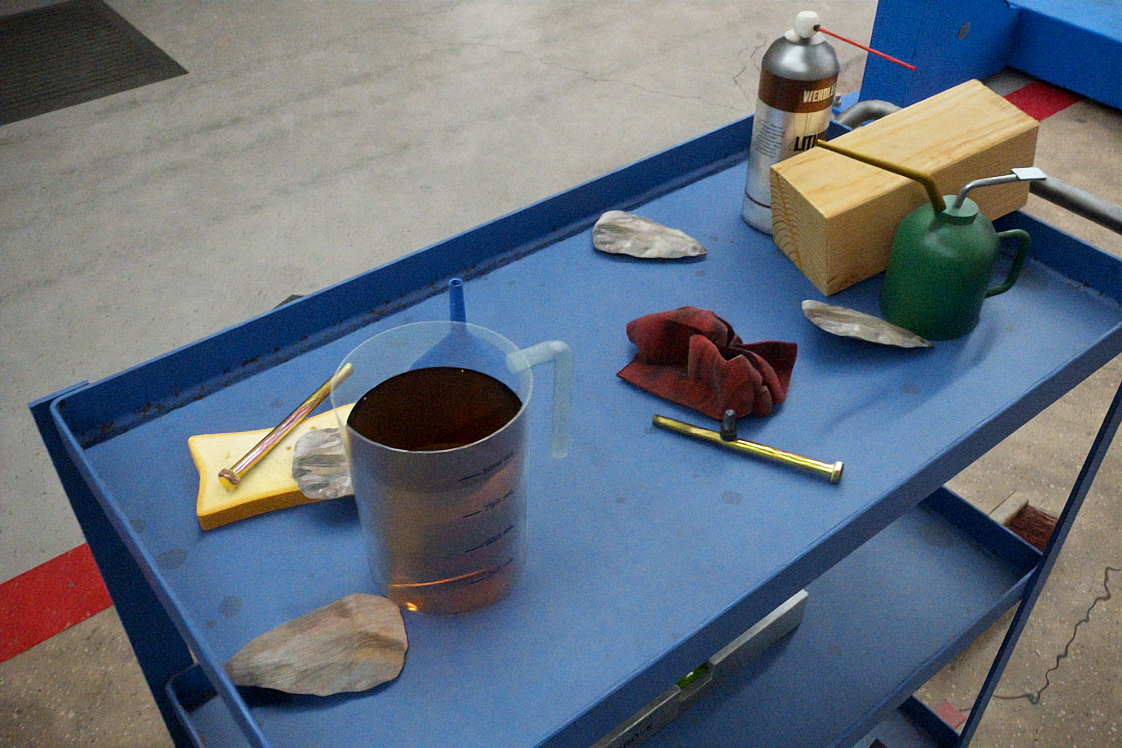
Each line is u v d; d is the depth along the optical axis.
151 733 1.490
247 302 2.253
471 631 0.646
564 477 0.745
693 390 0.800
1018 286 0.924
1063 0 3.040
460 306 0.758
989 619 1.044
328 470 0.713
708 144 1.056
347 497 0.728
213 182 2.625
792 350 0.814
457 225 2.488
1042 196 0.991
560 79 3.082
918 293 0.842
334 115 2.900
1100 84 2.922
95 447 0.763
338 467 0.714
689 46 3.266
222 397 0.805
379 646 0.627
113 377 0.761
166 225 2.476
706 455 0.763
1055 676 1.574
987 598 1.089
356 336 0.862
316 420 0.766
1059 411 2.017
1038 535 1.702
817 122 0.910
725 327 0.810
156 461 0.753
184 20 3.381
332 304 0.855
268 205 2.547
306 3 3.496
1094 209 0.955
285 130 2.832
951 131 0.891
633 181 1.013
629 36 3.318
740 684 1.009
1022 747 1.487
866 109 1.103
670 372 0.815
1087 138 2.842
